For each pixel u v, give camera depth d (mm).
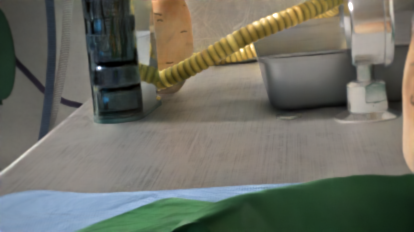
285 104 869
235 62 1224
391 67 859
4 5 2989
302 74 861
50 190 657
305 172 648
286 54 854
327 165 662
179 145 766
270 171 658
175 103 962
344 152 695
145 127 851
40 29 2992
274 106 879
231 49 951
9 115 3045
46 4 2542
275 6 1208
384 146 703
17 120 3045
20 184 682
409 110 578
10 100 3037
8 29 2721
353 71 860
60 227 566
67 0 2537
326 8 969
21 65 2827
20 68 2828
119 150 766
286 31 1035
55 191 641
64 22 2555
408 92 578
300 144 733
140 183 656
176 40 989
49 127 2629
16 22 2994
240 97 965
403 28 970
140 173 684
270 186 618
